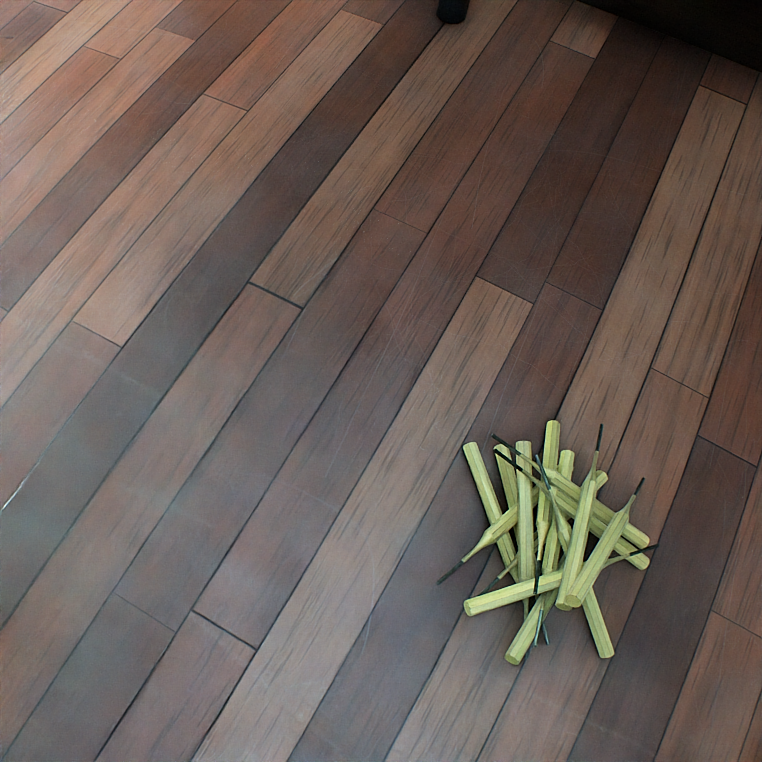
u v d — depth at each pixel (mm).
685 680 450
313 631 473
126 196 619
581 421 525
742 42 656
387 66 676
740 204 603
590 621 454
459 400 534
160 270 586
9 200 623
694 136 636
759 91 660
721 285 569
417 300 568
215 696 458
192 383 545
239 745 446
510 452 517
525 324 558
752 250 583
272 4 720
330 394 538
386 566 488
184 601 483
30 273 590
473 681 457
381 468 515
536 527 464
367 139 637
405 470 514
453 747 441
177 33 705
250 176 623
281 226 600
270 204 610
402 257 585
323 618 476
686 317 558
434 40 691
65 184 627
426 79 668
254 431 529
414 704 453
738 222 595
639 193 609
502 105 653
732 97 657
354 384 541
